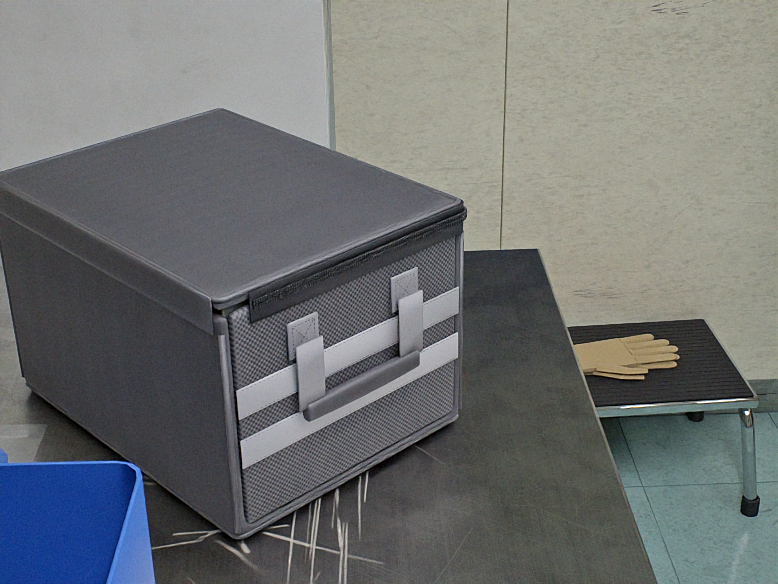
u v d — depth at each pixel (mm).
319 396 727
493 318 976
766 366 2408
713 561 2063
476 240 2258
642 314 2343
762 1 2082
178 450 744
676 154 2199
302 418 732
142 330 726
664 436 2385
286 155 836
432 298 782
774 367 2410
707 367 2163
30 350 859
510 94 2135
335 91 2119
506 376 899
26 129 1073
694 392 2094
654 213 2249
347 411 758
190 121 904
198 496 748
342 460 772
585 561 718
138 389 754
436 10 2063
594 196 2229
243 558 725
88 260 750
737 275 2315
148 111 1070
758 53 2122
